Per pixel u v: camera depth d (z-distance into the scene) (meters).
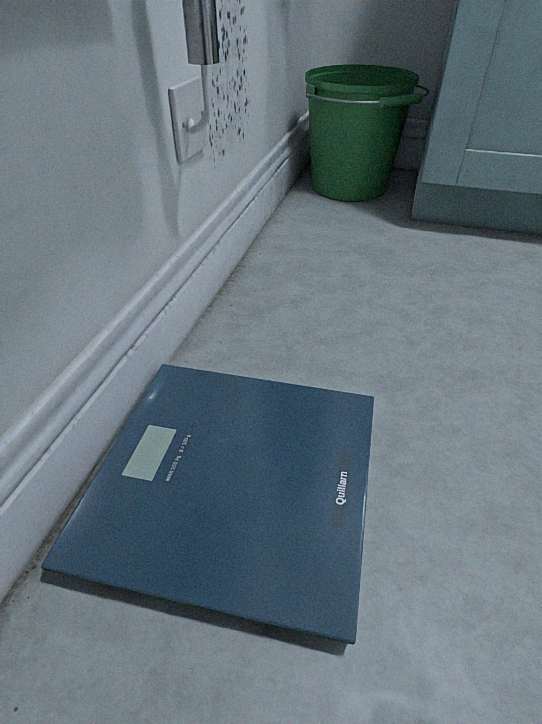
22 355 0.400
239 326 0.710
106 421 0.519
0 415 0.389
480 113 0.791
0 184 0.345
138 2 0.460
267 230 0.959
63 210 0.414
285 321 0.720
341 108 0.930
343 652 0.377
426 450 0.532
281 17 0.881
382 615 0.399
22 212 0.370
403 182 1.161
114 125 0.461
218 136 0.706
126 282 0.536
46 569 0.406
